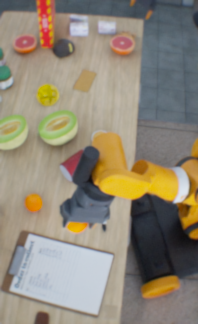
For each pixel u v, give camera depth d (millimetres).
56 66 1777
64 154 1524
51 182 1459
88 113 1632
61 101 1665
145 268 1976
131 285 2113
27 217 1382
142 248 2029
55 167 1493
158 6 3431
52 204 1411
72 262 1294
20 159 1510
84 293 1238
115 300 1230
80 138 1565
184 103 2803
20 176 1470
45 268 1280
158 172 907
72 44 1805
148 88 2872
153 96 2831
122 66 1783
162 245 2039
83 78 1731
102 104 1659
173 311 2032
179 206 1972
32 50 1806
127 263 2182
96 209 925
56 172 1482
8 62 1792
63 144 1549
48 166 1495
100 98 1677
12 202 1412
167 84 2898
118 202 1420
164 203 2194
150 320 2006
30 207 1351
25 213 1390
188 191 959
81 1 3448
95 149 841
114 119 1618
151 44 3136
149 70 2972
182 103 2802
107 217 1003
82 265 1289
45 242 1330
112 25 1861
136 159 2549
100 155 856
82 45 1856
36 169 1487
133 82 1730
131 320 2007
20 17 1978
